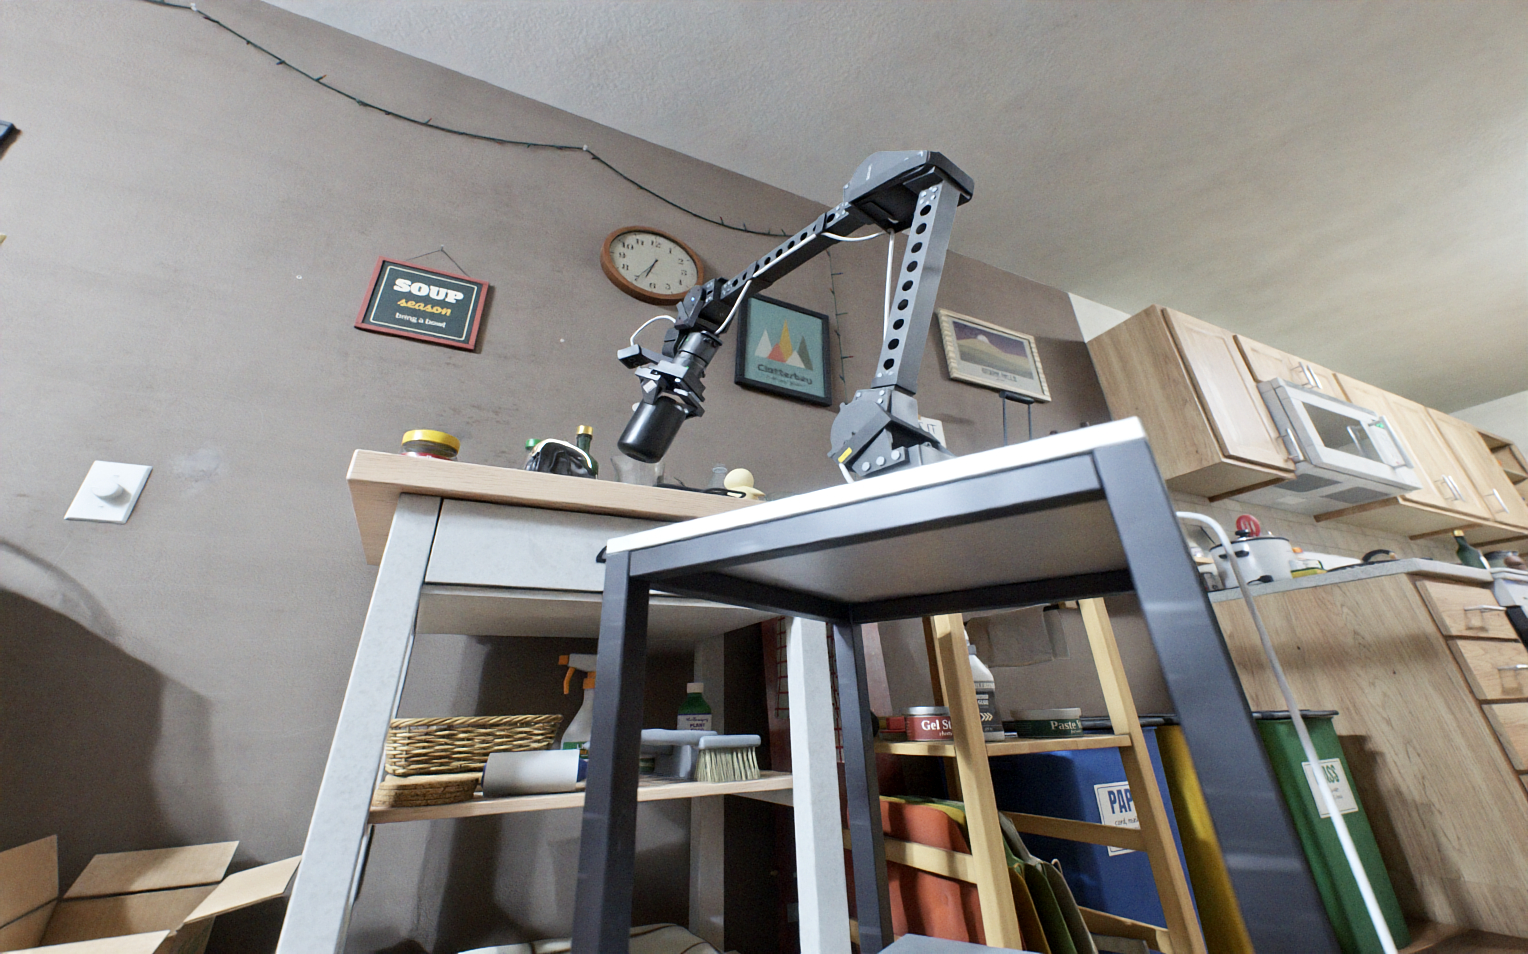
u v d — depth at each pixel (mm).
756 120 1934
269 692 989
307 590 1070
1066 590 695
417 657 1097
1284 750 1408
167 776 899
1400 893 1528
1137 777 908
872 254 2251
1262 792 265
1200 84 1867
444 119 1663
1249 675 1894
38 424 1012
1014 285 2601
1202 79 1852
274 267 1291
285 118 1456
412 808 655
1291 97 1916
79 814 847
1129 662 1889
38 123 1215
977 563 626
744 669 1349
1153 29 1710
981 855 749
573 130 1860
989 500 381
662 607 850
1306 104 1940
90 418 1045
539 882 1032
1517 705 1535
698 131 1964
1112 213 2344
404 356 1327
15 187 1148
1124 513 336
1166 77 1842
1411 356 3396
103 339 1103
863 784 732
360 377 1268
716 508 897
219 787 917
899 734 1008
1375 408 2931
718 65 1767
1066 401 2380
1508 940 1345
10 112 1202
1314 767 439
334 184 1435
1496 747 1439
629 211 1812
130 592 970
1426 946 1327
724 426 1616
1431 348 3325
